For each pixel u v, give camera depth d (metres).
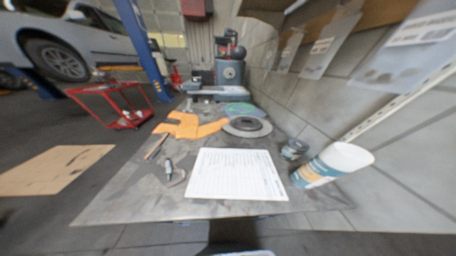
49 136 1.653
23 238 0.721
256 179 0.336
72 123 2.002
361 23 0.255
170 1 3.769
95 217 0.243
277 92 0.651
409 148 0.203
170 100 3.262
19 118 2.095
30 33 1.541
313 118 0.407
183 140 0.492
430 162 0.183
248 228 0.803
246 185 0.318
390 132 0.225
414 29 0.158
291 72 0.525
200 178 0.333
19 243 0.701
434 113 0.179
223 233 0.775
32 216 0.821
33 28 1.400
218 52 5.078
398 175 0.216
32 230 0.755
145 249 0.697
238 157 0.413
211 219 0.659
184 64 5.231
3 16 1.160
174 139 0.496
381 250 0.728
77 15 1.666
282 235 0.784
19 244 0.697
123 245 0.709
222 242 0.736
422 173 0.190
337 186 0.327
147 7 3.844
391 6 0.211
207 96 1.153
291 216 0.537
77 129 1.839
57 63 1.586
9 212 0.837
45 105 2.697
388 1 0.214
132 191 0.294
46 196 0.942
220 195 0.292
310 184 0.281
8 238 0.718
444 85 0.171
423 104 0.188
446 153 0.170
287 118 0.560
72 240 0.720
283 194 0.300
